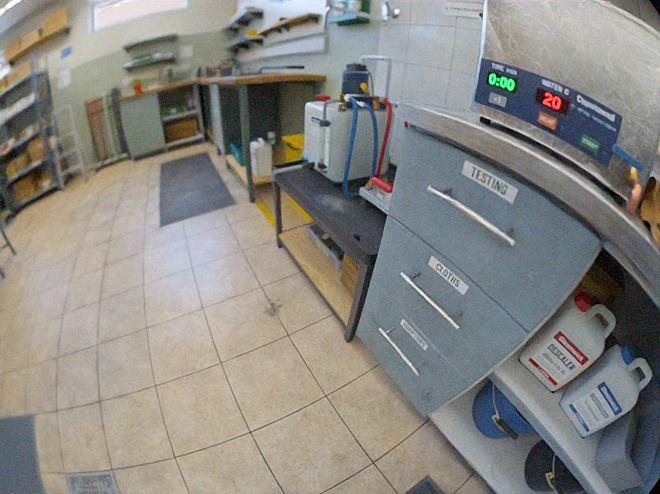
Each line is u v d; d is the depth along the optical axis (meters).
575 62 0.142
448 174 0.384
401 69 0.960
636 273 0.132
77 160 2.419
